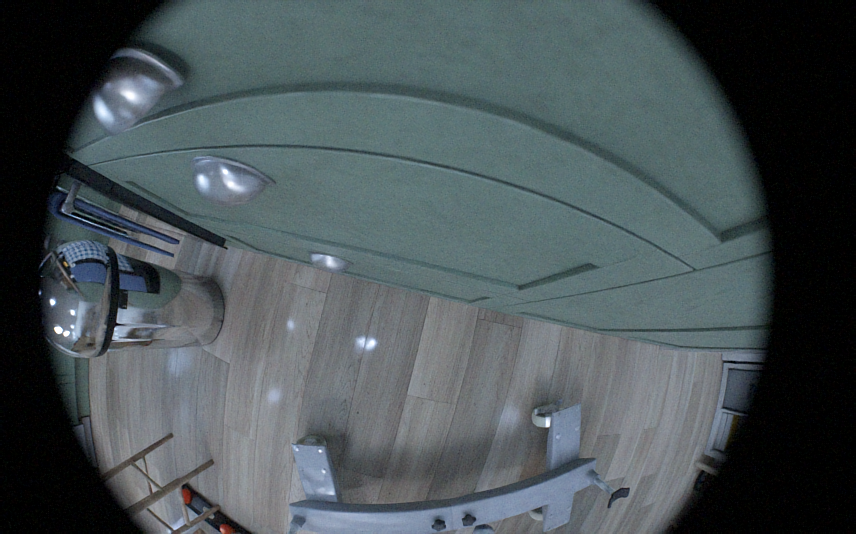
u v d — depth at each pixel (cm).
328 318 80.7
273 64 6.1
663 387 71.6
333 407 74.6
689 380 70.8
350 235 28.4
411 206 15.5
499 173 9.8
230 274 83.8
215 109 7.7
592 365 76.1
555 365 76.7
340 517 48.7
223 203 14.6
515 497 49.7
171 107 7.7
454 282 38.1
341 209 20.7
